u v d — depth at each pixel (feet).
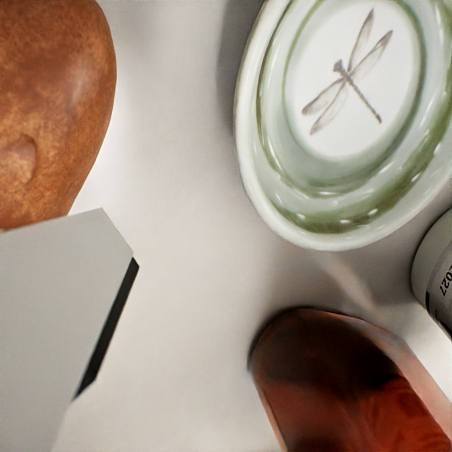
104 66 0.397
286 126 0.552
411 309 0.829
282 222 0.553
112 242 0.209
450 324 0.704
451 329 0.706
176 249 0.615
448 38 0.559
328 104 0.560
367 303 0.784
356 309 0.781
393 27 0.543
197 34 0.504
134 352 0.668
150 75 0.507
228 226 0.626
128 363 0.673
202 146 0.563
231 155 0.581
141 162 0.547
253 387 0.783
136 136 0.531
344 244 0.599
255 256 0.663
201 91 0.533
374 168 0.619
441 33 0.557
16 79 0.355
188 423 0.770
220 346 0.717
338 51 0.534
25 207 0.388
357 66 0.550
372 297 0.781
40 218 0.406
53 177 0.395
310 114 0.559
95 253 0.179
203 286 0.656
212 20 0.503
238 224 0.629
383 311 0.806
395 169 0.622
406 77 0.578
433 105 0.598
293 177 0.580
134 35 0.484
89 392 0.673
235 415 0.800
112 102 0.430
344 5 0.512
